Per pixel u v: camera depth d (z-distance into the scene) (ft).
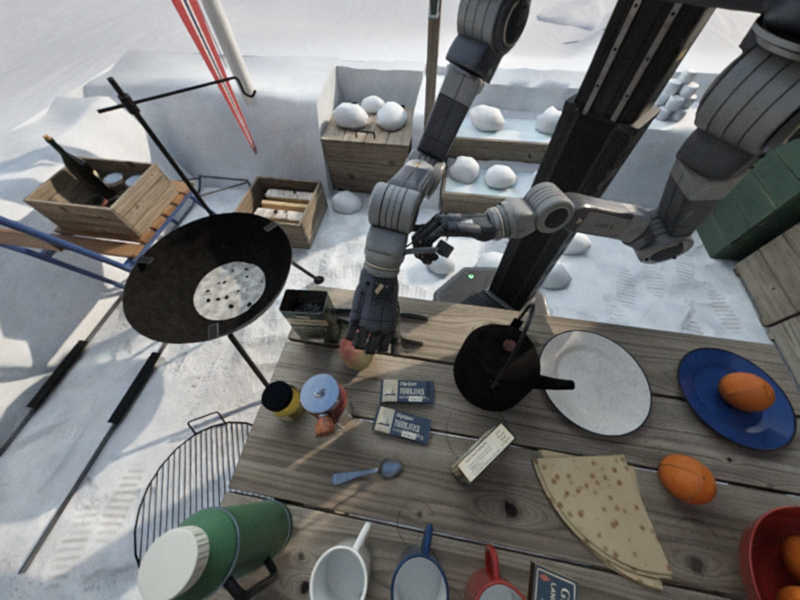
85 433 4.199
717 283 5.306
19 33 8.588
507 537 1.653
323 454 1.889
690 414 1.970
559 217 1.636
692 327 4.872
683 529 1.657
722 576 1.554
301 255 5.847
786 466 1.806
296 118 5.763
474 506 1.731
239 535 1.172
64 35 8.373
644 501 1.728
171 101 5.942
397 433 1.906
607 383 2.073
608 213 1.711
